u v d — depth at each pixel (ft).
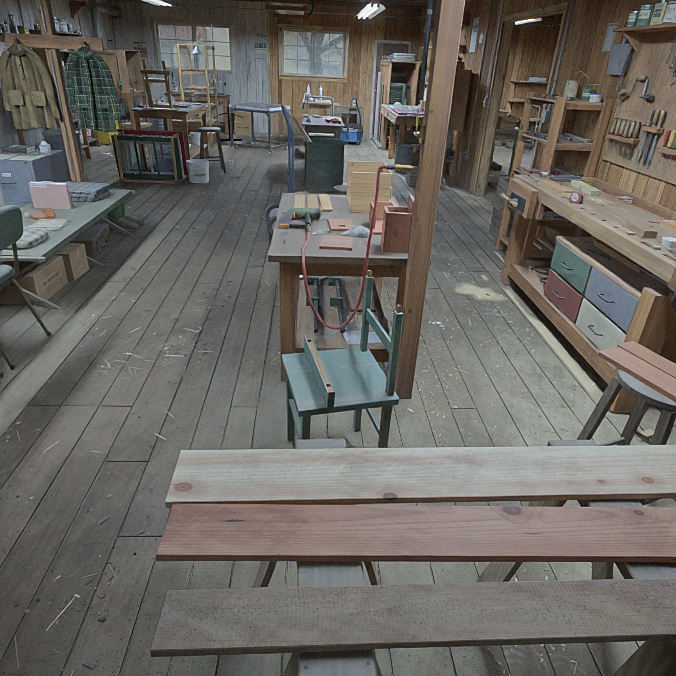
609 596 3.349
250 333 10.966
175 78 37.340
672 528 3.877
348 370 7.050
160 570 5.869
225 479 4.121
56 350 10.003
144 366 9.634
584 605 3.285
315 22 36.090
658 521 3.931
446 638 3.057
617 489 4.215
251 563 6.002
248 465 4.273
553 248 15.225
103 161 26.906
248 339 10.730
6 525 6.319
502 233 16.439
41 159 15.011
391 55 37.177
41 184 13.479
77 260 13.089
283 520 3.782
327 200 11.096
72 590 5.605
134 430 8.002
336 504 4.026
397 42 36.838
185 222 17.904
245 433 8.058
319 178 22.815
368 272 6.941
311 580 3.430
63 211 13.598
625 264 9.797
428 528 3.775
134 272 13.680
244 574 5.871
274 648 2.971
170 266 14.180
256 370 9.687
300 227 9.442
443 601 3.267
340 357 7.348
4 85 14.846
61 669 4.890
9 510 6.524
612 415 8.916
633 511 4.010
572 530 3.818
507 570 5.024
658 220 9.746
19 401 8.505
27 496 6.739
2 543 6.089
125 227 16.767
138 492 6.883
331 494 4.028
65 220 12.739
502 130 23.260
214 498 3.940
